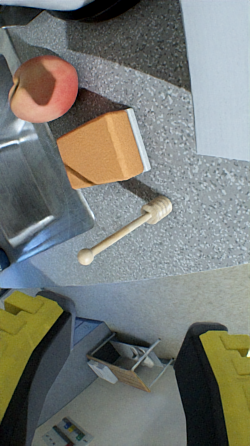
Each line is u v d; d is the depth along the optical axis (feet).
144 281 6.184
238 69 0.248
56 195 2.351
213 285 4.876
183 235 0.851
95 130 0.728
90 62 0.772
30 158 2.412
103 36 0.692
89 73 0.797
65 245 1.414
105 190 0.996
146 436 4.373
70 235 1.297
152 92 0.693
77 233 1.246
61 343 0.200
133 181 0.886
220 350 0.200
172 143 0.730
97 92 0.813
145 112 0.738
